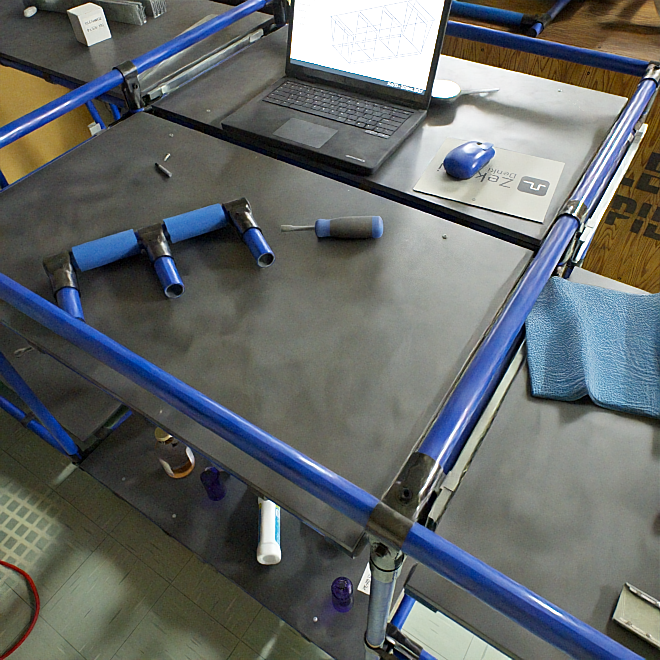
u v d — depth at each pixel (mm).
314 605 1183
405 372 669
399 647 826
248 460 598
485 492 566
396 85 1057
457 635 1273
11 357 1660
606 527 539
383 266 793
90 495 1525
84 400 1550
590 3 1650
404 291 759
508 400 638
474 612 493
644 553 522
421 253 809
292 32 1117
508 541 533
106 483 1382
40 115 966
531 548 528
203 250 828
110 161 996
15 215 899
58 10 1486
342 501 485
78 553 1422
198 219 821
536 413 626
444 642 1265
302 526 1296
